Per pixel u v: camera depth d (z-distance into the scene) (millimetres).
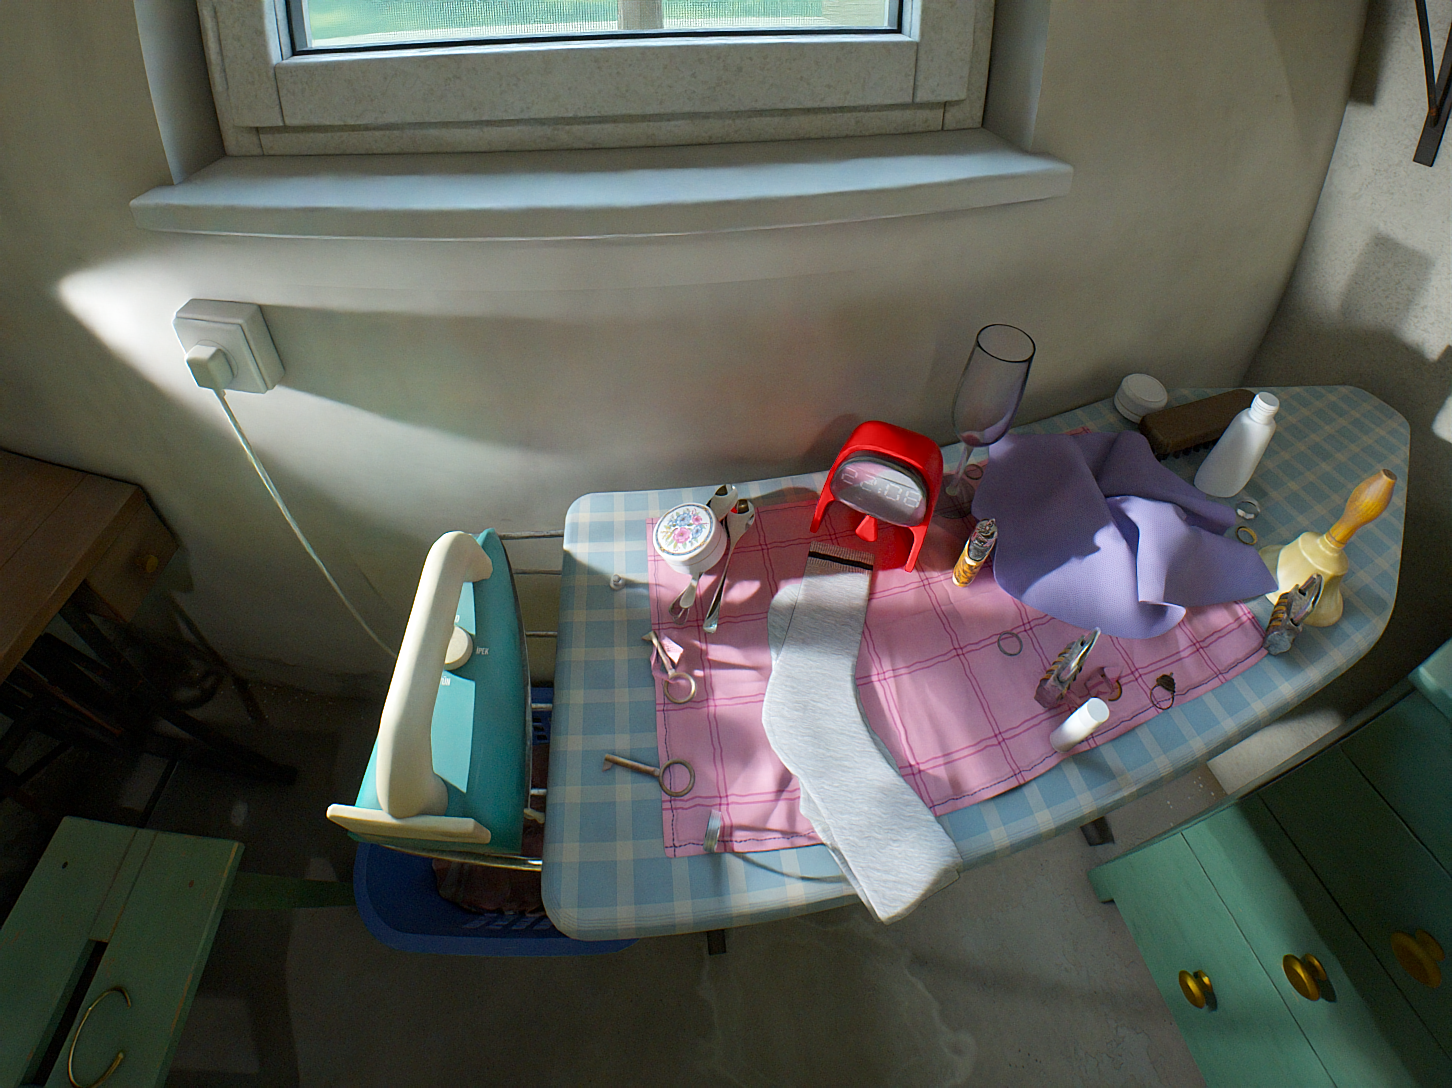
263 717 620
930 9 467
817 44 467
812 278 468
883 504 370
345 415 474
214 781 494
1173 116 466
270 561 547
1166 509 324
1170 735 200
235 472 494
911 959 340
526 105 459
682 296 461
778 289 467
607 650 326
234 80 428
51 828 349
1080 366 549
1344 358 473
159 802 437
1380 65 453
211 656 645
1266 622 244
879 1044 261
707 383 491
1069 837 439
